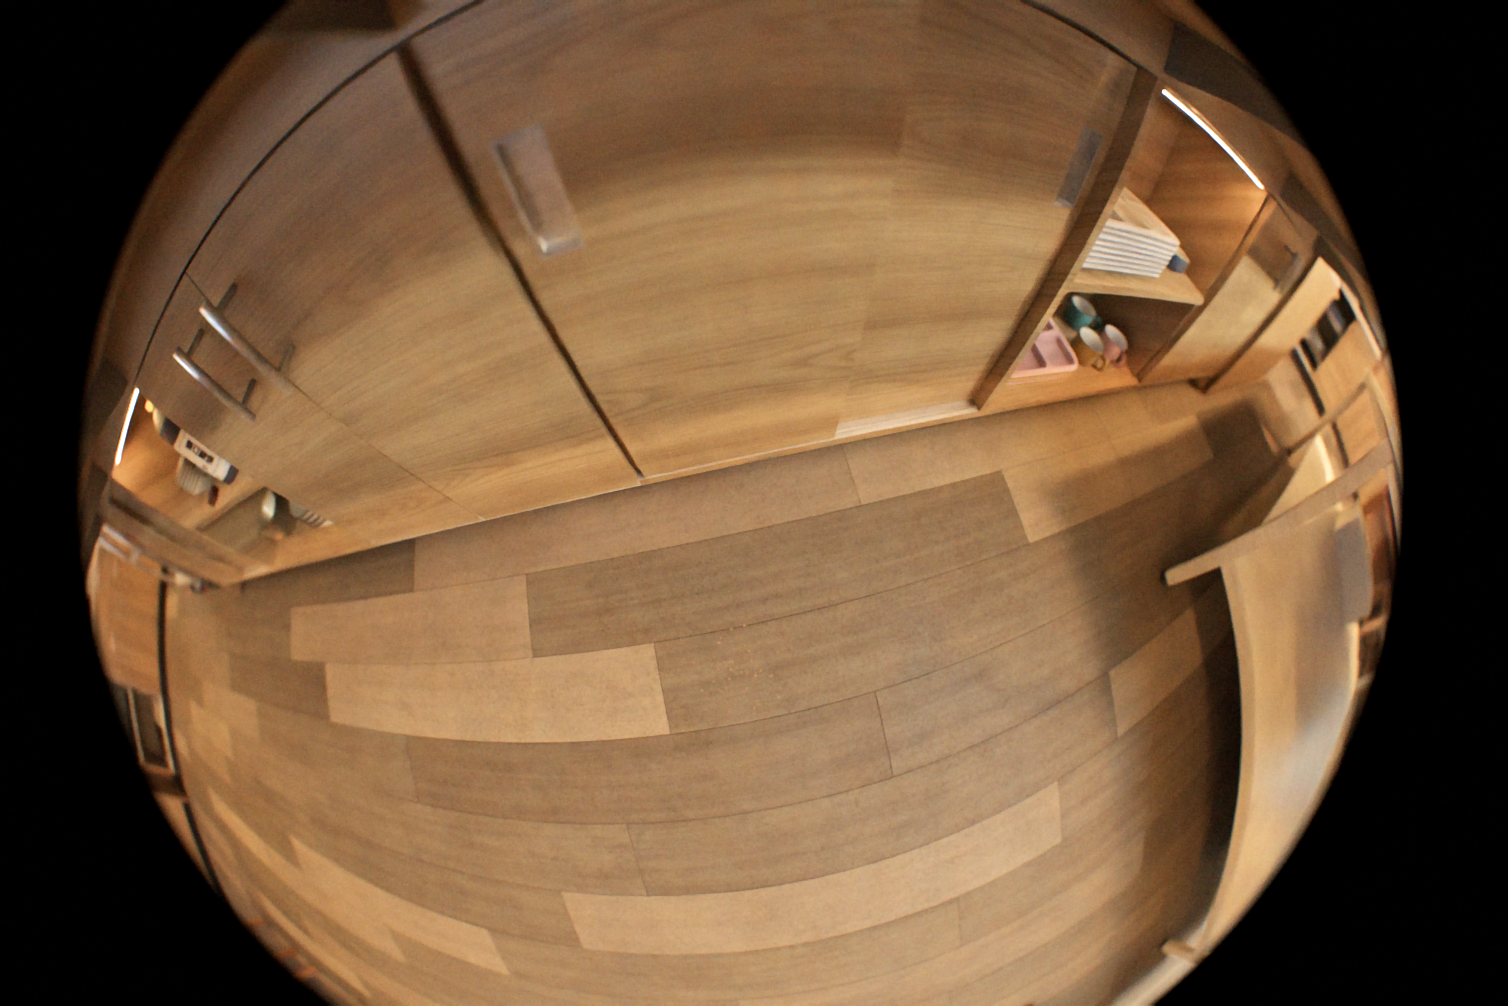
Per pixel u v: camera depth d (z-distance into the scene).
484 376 0.351
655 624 0.653
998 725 0.539
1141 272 0.368
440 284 0.246
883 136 0.215
